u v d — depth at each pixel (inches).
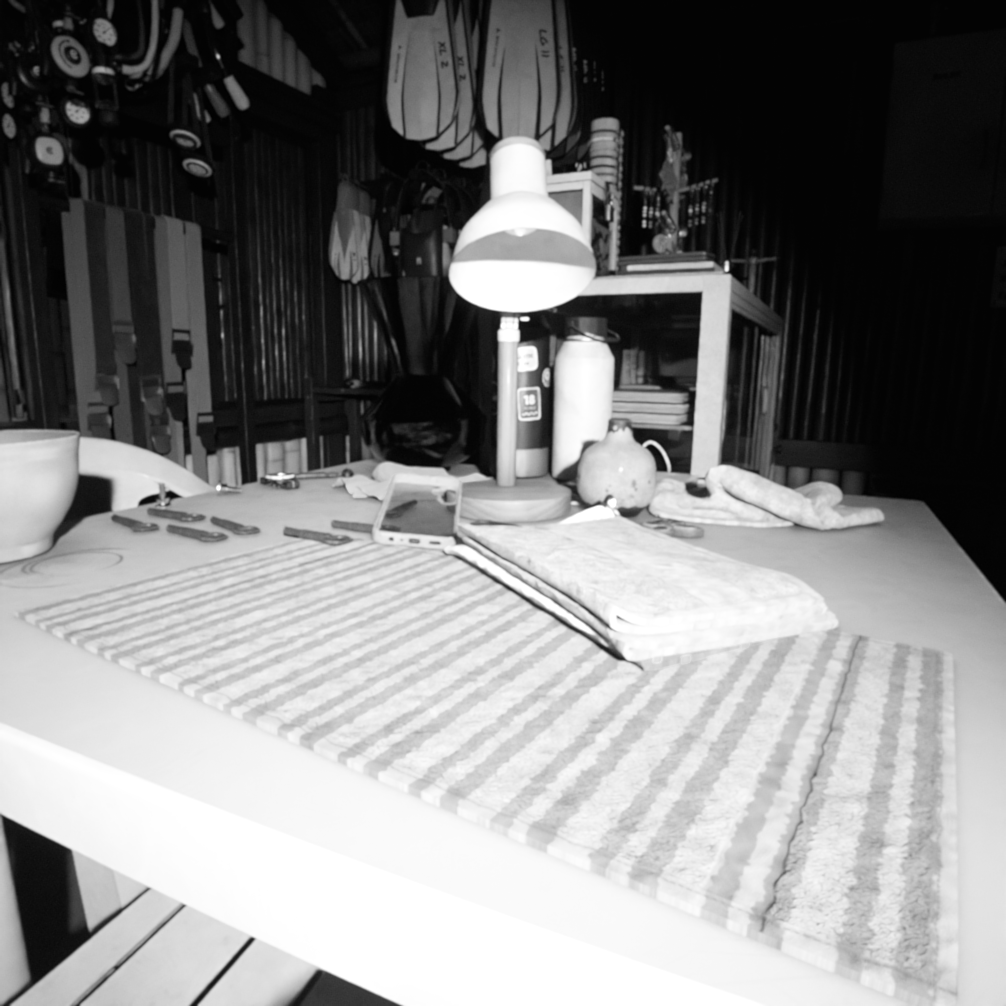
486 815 10.30
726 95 84.63
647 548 21.38
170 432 76.28
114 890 27.69
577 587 16.12
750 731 12.78
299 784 11.24
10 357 74.70
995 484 80.29
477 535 21.55
